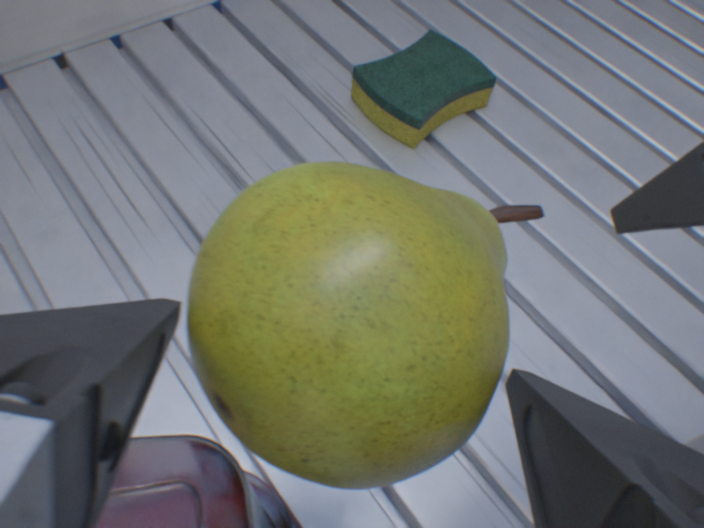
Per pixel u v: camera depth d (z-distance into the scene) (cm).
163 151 40.3
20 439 5.9
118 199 37.7
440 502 28.6
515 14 52.8
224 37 47.9
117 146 41.9
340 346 9.6
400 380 9.8
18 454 5.7
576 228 39.1
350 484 11.2
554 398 11.6
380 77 42.2
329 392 9.8
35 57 44.2
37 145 41.4
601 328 34.9
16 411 6.5
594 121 45.4
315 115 43.4
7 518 5.5
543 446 11.3
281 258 10.1
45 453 6.2
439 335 9.9
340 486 11.5
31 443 5.9
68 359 8.4
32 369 7.9
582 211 41.2
